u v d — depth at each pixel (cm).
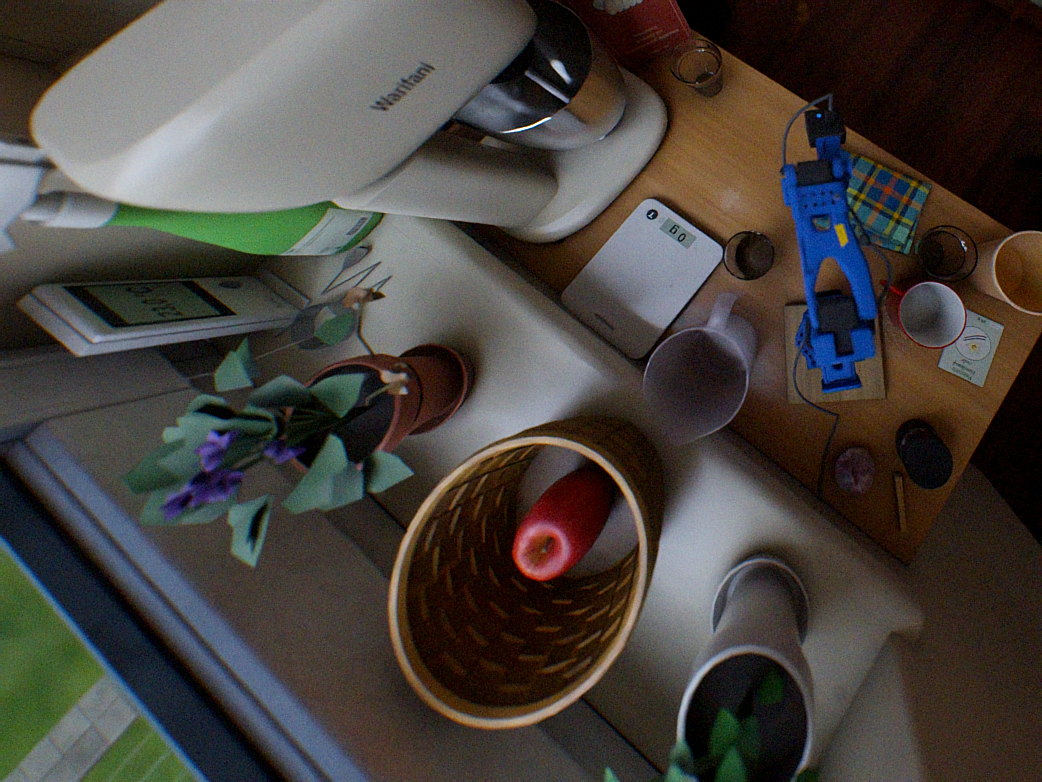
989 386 50.5
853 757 30.7
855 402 49.9
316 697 24.8
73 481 27.1
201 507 25.1
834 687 34.4
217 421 26.2
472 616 30.9
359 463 30.8
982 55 156.6
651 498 31.8
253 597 26.8
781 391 50.1
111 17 34.4
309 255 43.0
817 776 21.1
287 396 27.6
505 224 48.7
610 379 40.3
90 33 34.0
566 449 38.0
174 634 25.1
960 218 55.8
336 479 27.8
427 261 43.0
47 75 32.3
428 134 32.9
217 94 22.3
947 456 44.0
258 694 24.4
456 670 28.2
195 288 36.9
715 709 28.1
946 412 49.7
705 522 37.3
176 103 21.9
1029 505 118.9
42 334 32.6
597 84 41.7
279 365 40.3
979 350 51.2
